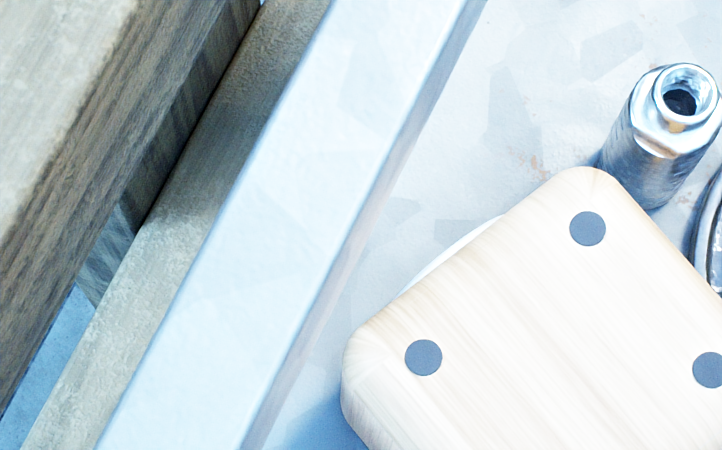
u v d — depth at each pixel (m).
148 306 0.715
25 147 0.427
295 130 0.326
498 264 0.488
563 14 0.617
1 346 0.463
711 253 0.589
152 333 0.712
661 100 0.519
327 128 0.326
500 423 0.476
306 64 0.330
